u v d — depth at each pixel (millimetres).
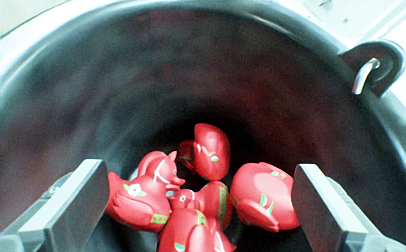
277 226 249
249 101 324
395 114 214
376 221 206
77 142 223
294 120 294
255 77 295
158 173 281
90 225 95
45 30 167
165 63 272
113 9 197
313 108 270
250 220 255
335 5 1819
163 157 296
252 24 249
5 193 146
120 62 233
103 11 192
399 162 204
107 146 285
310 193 95
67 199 81
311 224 94
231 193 268
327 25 1826
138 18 215
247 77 299
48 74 171
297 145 300
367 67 213
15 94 153
